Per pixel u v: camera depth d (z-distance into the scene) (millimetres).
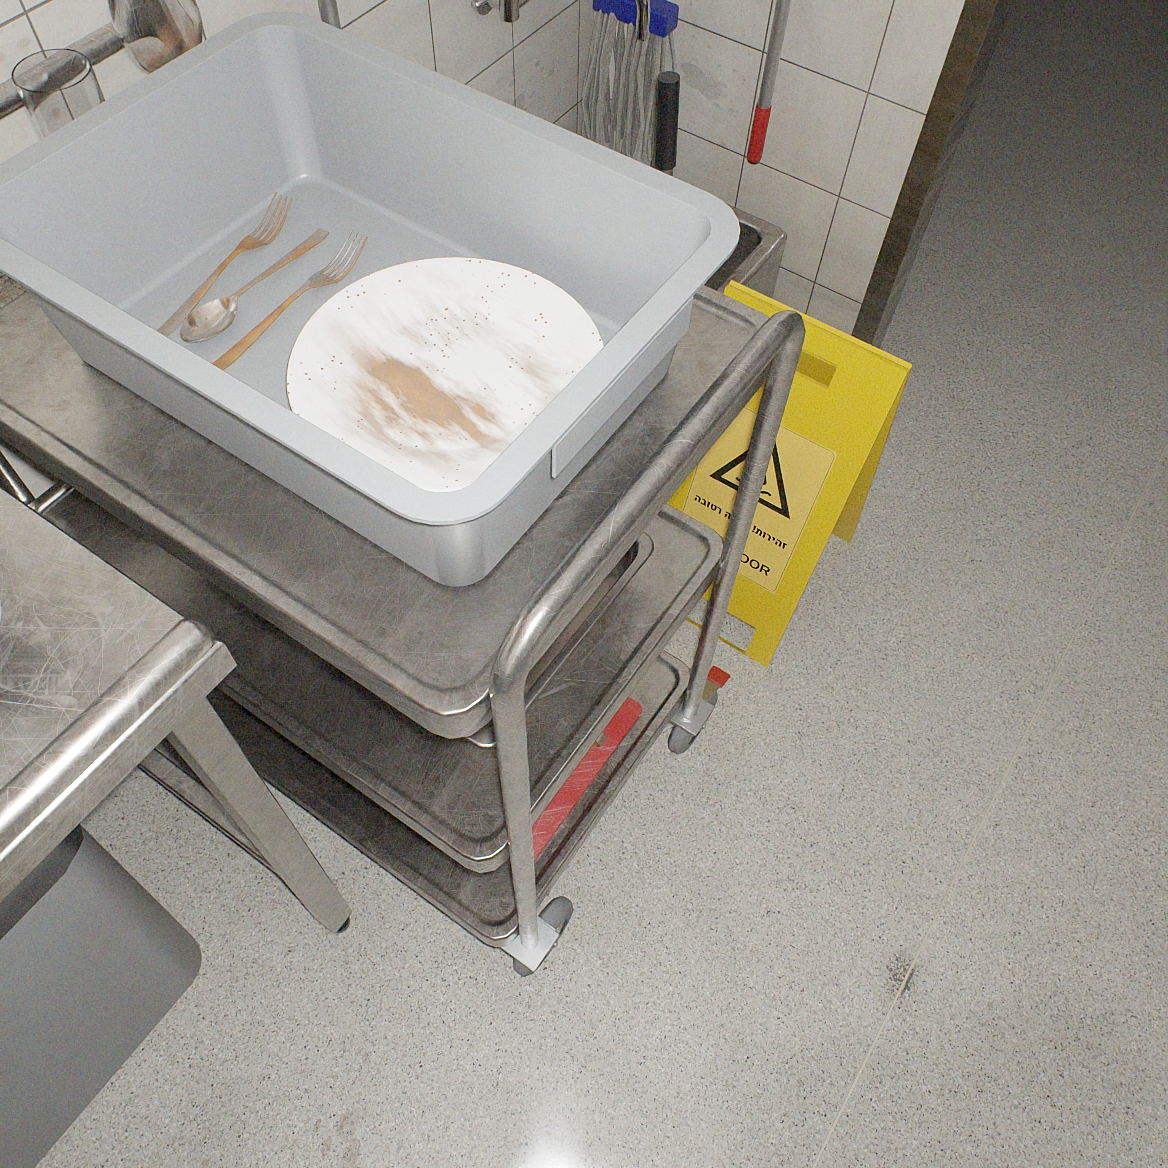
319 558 789
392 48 1464
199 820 1593
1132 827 1623
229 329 914
